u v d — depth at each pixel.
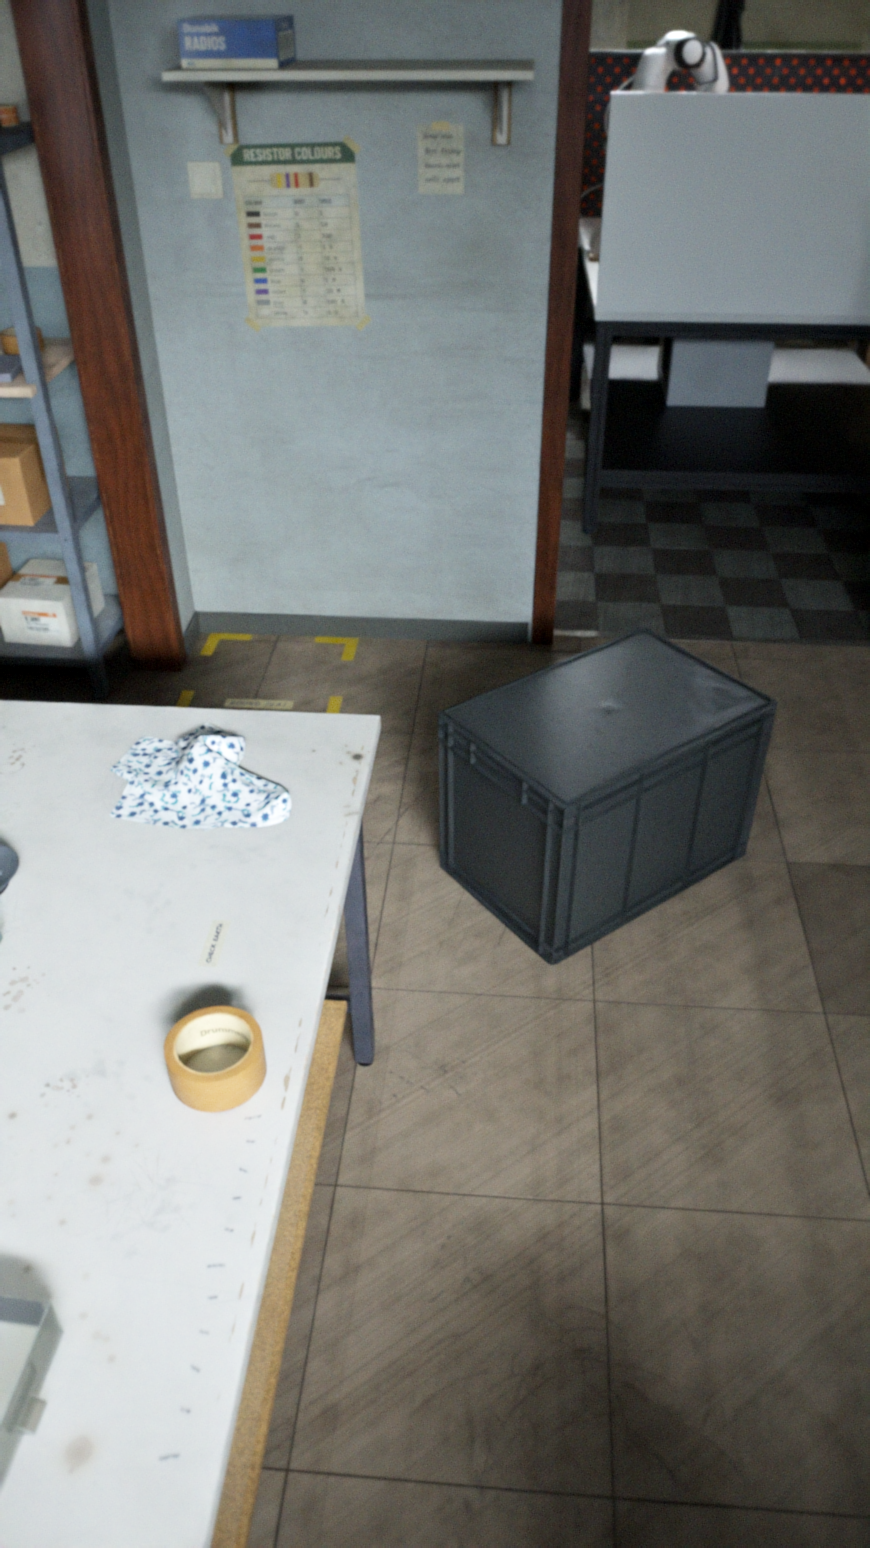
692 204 3.348
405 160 2.663
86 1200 1.086
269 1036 1.247
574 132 2.589
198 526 3.270
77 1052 1.230
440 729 2.366
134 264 2.775
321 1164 1.974
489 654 3.354
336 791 1.599
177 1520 0.863
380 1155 1.988
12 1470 0.892
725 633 3.444
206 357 2.978
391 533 3.234
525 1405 1.646
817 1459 1.583
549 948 2.326
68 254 2.621
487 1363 1.696
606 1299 1.776
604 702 2.372
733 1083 2.106
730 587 3.683
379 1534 1.512
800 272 3.440
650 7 5.500
